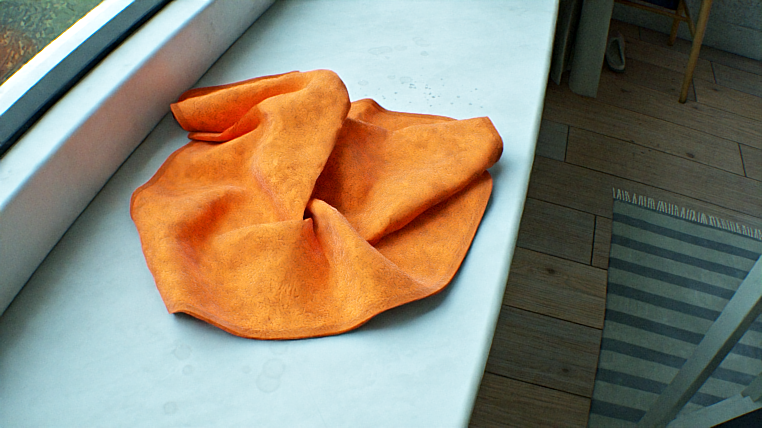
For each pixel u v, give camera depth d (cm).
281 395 26.7
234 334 28.3
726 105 190.0
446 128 36.5
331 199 34.3
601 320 130.9
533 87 42.5
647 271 139.3
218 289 30.1
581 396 118.2
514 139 38.5
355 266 29.3
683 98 187.7
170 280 28.9
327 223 31.3
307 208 32.3
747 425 84.4
